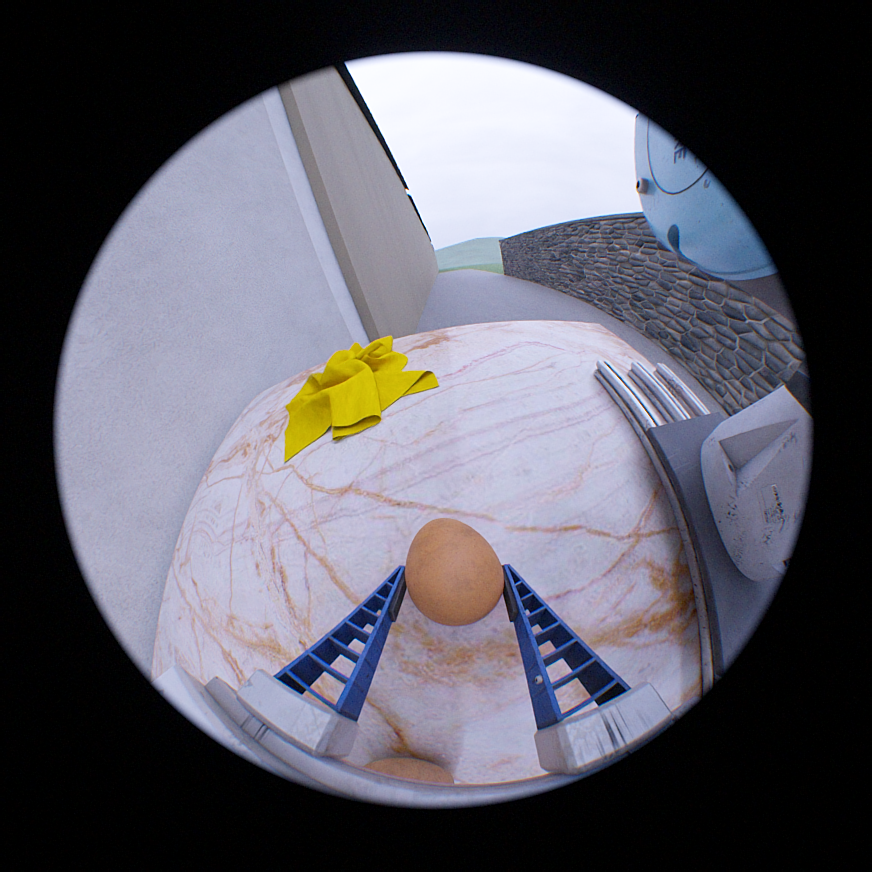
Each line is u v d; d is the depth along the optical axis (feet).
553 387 0.545
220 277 0.717
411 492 0.427
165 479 0.436
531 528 0.310
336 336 3.270
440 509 0.386
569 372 0.578
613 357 0.590
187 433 0.712
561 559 0.249
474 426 0.515
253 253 0.991
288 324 2.007
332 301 3.024
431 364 0.788
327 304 2.879
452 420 0.547
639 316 5.183
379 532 0.374
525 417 0.494
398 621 0.234
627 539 0.210
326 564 0.331
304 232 1.701
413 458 0.490
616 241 3.766
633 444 0.334
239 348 1.271
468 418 0.539
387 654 0.180
